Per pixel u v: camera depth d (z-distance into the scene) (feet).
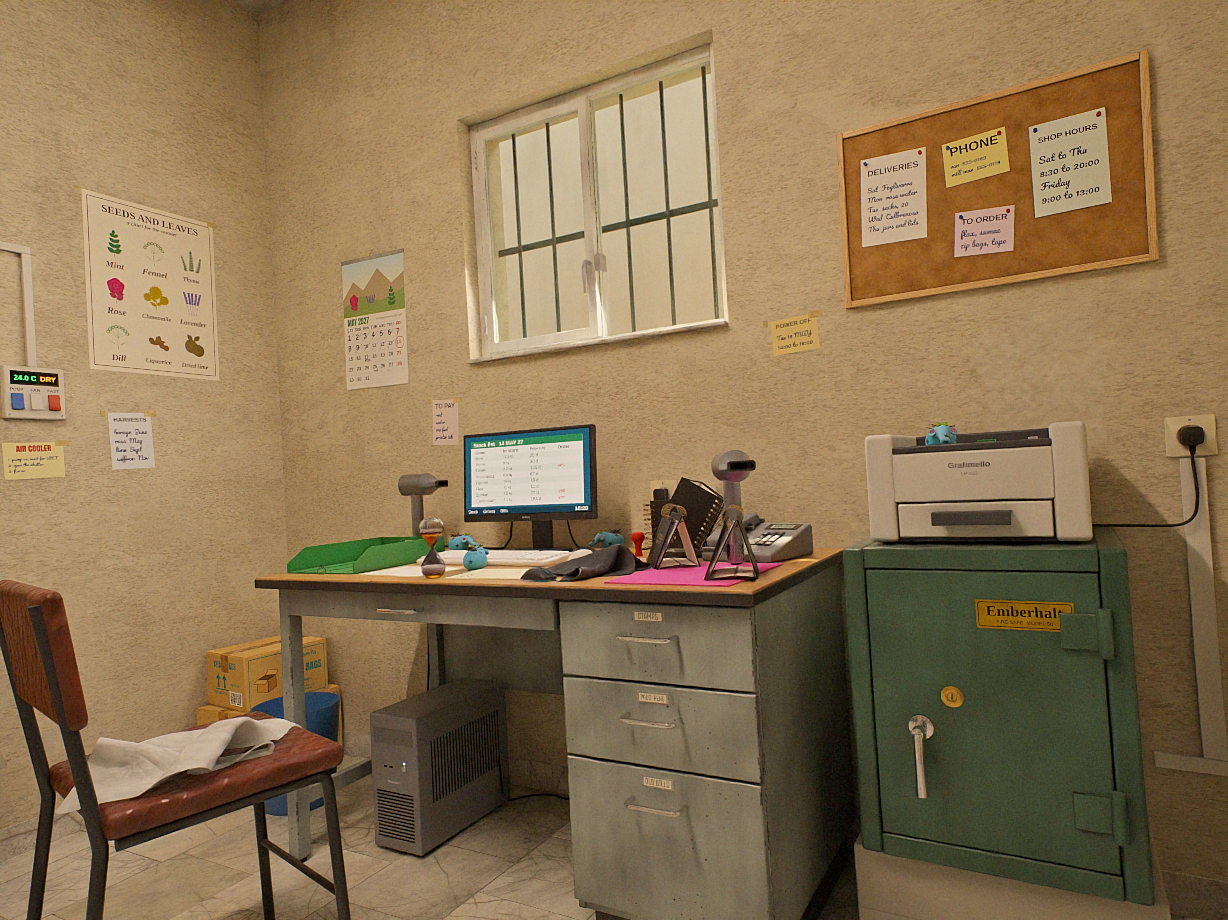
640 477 7.377
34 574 7.522
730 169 6.887
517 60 8.006
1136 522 5.463
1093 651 4.333
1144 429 5.432
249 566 9.433
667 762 4.857
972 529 4.730
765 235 6.738
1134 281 5.449
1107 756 4.311
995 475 4.676
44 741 7.524
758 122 6.755
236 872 6.676
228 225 9.455
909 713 4.810
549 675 7.679
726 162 6.905
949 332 6.028
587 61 7.595
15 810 7.312
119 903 6.310
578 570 5.402
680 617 4.797
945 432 5.053
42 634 3.894
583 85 7.827
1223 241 5.212
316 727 7.838
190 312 8.971
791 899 4.873
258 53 9.967
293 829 6.738
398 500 8.933
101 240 8.201
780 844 4.761
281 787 4.681
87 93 8.190
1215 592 5.259
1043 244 5.675
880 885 4.976
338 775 7.129
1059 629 4.404
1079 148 5.556
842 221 6.353
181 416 8.819
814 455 6.556
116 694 8.088
